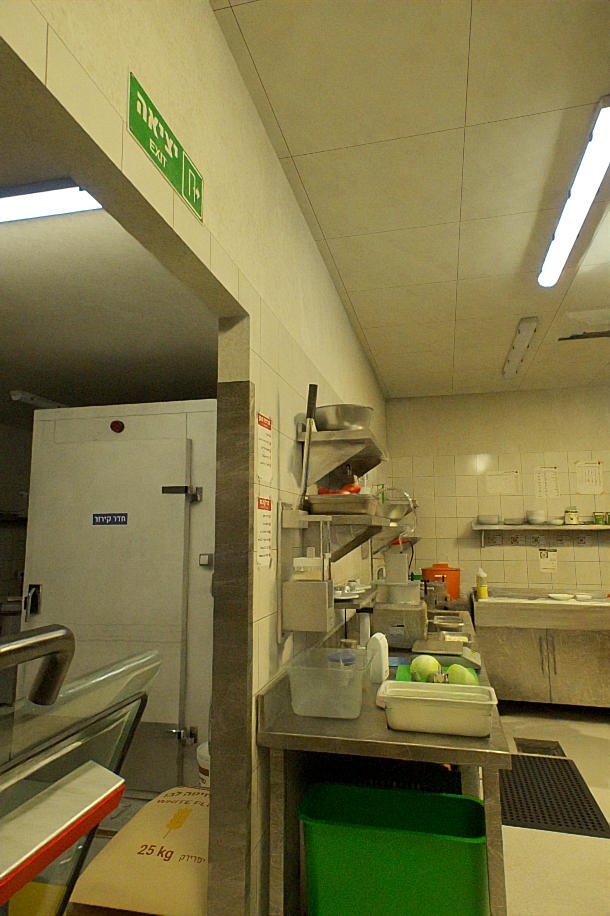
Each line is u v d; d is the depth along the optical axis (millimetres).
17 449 6225
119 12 1067
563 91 1808
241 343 1716
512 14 1545
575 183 2194
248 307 1711
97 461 3672
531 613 4617
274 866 1606
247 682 1583
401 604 2773
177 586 3436
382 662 2155
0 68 825
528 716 4666
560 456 5351
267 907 1691
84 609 3561
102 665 3485
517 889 2436
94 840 1918
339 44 1626
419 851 1602
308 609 1866
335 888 1647
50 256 2413
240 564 1628
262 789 1681
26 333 3325
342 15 1539
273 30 1582
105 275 2585
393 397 5758
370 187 2276
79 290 2743
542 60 1691
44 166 1833
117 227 2185
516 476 5418
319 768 2390
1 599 5538
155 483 3556
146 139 1136
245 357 1707
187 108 1341
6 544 6027
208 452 3594
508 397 5528
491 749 1502
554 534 5278
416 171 2181
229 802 1551
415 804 1837
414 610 2744
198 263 1395
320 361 2715
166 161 1216
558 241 2578
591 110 1890
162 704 3364
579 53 1671
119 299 2845
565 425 5375
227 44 1624
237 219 1646
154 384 4446
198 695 3411
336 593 2190
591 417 5332
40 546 3690
